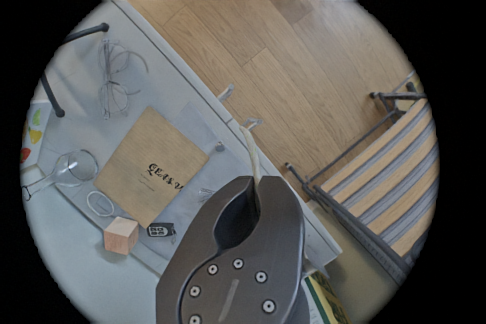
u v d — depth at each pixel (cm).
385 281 59.7
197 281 7.8
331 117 111.9
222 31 95.8
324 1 90.8
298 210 10.2
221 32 95.9
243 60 100.9
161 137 33.2
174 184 36.0
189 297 7.3
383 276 62.0
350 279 71.4
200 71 101.9
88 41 27.9
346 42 98.3
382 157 66.7
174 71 30.4
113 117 32.3
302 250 8.1
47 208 32.5
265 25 95.3
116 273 36.5
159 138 33.2
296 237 8.6
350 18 93.6
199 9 91.7
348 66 102.7
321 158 119.8
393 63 101.6
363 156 75.3
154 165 34.8
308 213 39.8
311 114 111.1
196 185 36.7
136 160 34.3
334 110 110.6
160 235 38.8
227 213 12.0
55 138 32.8
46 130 32.2
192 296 7.3
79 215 38.3
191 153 34.3
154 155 34.2
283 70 103.0
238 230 13.7
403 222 45.0
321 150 118.2
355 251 79.6
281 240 8.7
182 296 7.6
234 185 14.1
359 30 95.8
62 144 33.3
